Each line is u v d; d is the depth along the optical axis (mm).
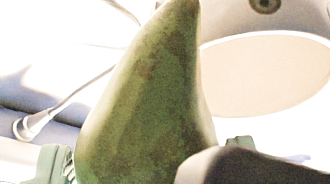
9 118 415
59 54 373
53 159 204
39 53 370
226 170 52
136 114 195
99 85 415
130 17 338
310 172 54
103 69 395
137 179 195
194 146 202
